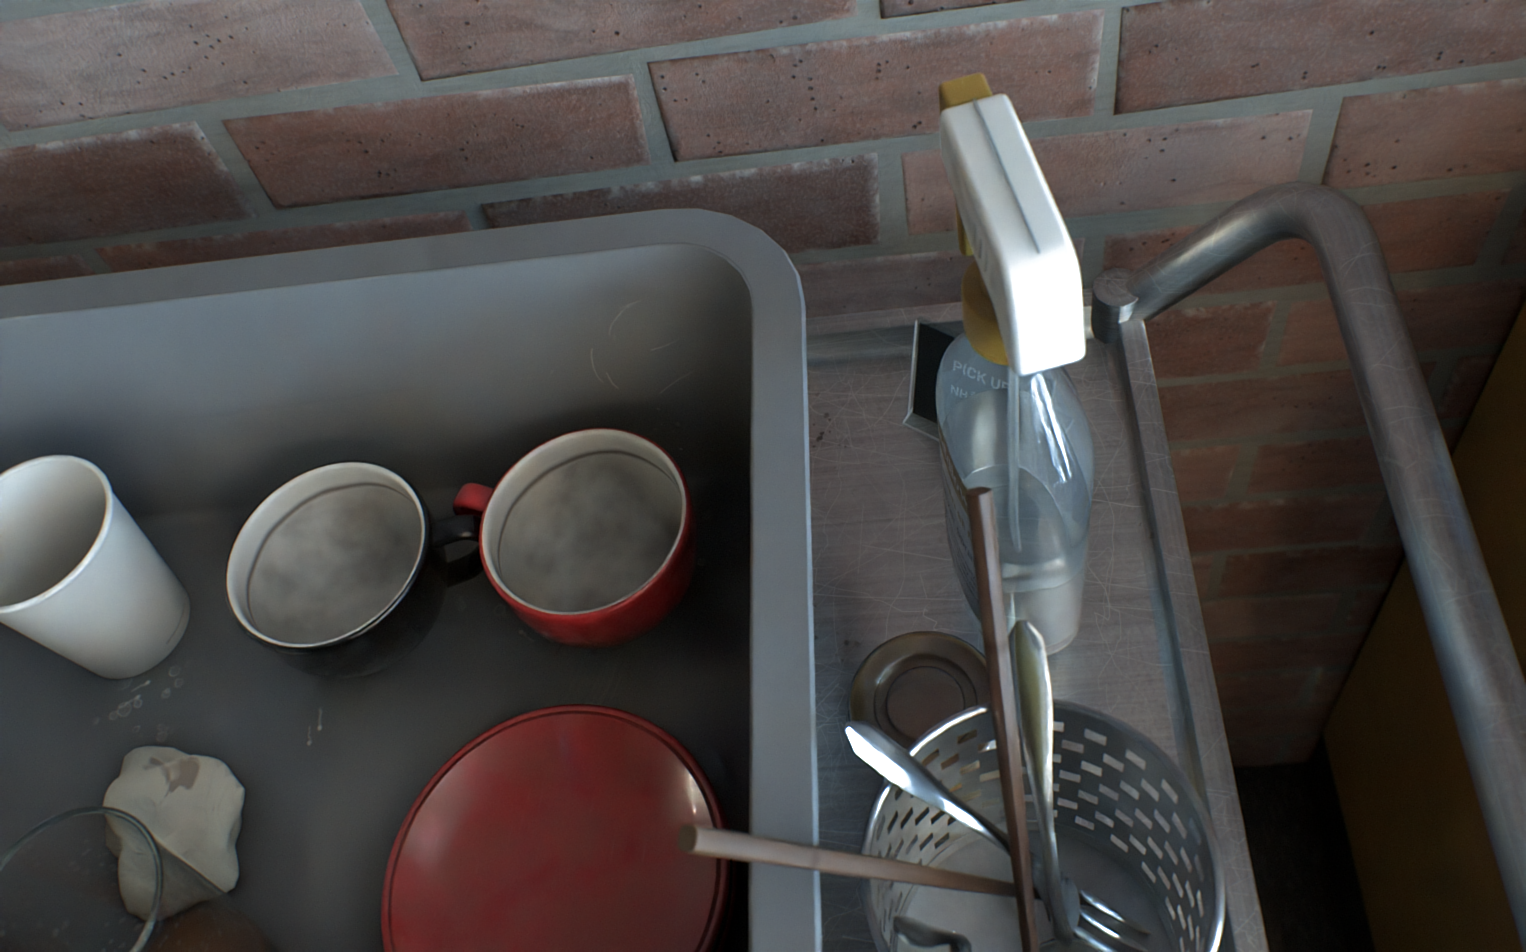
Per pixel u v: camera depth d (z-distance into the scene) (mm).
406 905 550
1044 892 484
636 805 566
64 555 666
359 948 574
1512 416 819
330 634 648
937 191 726
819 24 638
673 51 650
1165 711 579
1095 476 646
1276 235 615
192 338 610
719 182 718
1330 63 655
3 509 633
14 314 602
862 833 571
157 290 596
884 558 640
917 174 715
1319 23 635
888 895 504
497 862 563
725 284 567
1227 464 938
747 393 613
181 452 673
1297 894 1329
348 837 602
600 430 624
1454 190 728
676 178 719
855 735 431
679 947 525
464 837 569
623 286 582
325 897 589
